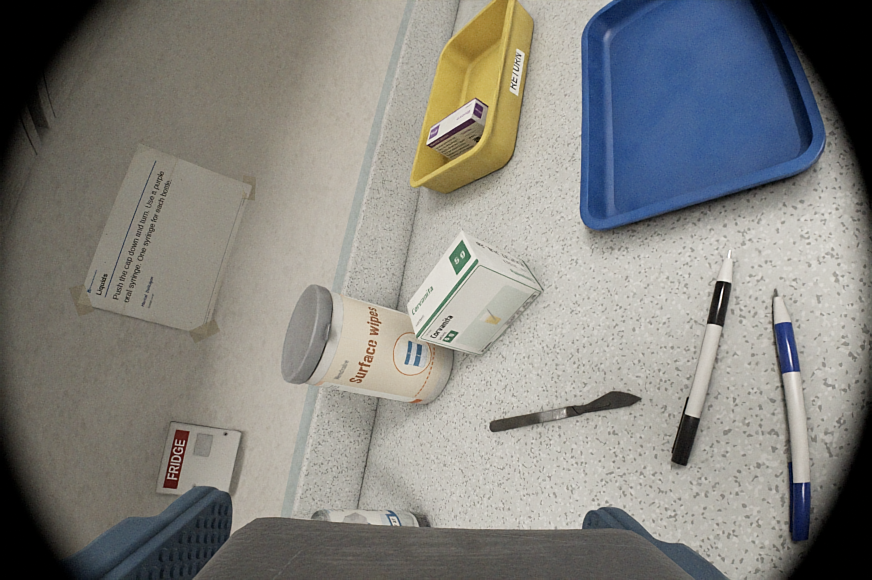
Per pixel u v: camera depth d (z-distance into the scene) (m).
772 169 0.209
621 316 0.299
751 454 0.203
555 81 0.441
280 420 0.523
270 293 0.532
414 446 0.474
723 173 0.256
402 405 0.521
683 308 0.261
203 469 0.453
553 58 0.456
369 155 0.641
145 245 0.450
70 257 0.403
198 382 0.471
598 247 0.334
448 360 0.451
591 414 0.297
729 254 0.238
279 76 0.565
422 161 0.574
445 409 0.445
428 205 0.619
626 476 0.261
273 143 0.553
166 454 0.432
